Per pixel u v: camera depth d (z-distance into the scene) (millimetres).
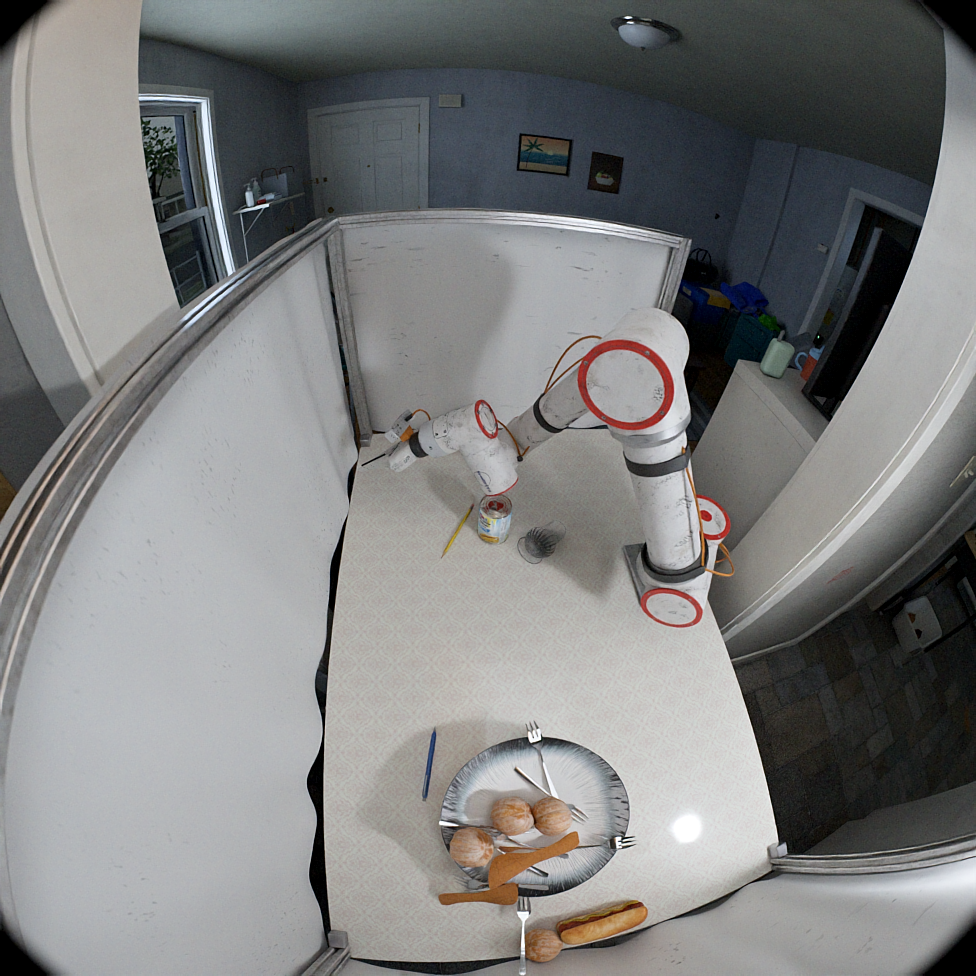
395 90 1964
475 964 586
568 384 654
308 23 771
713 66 996
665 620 644
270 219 2053
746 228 2790
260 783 371
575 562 874
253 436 482
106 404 183
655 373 386
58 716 117
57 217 116
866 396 448
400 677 674
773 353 781
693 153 2402
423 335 935
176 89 688
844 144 1156
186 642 292
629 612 787
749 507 884
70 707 130
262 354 480
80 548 176
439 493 999
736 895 336
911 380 348
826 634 1425
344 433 960
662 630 757
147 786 181
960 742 741
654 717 627
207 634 333
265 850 296
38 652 116
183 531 309
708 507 707
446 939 333
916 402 345
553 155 2509
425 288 843
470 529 926
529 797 503
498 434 820
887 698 1115
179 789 219
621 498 1017
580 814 474
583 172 2639
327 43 1080
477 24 1025
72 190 118
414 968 558
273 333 508
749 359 2948
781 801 918
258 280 382
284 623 534
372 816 488
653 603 633
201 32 498
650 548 589
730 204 2759
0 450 227
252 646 431
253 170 1643
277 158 1898
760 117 1523
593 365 422
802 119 1164
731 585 855
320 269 727
